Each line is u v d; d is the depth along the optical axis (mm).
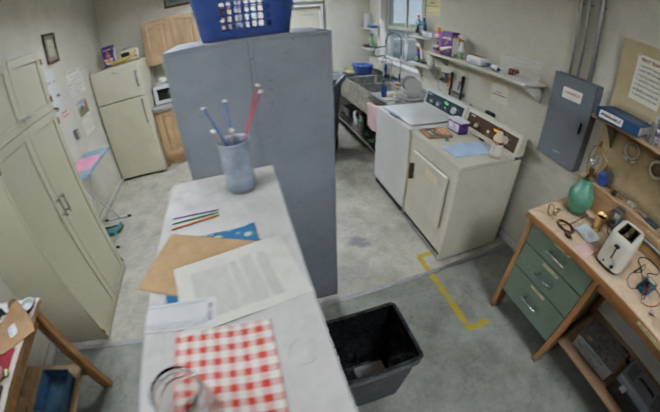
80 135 2708
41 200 1410
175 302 628
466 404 1501
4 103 1061
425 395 1588
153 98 3740
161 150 3913
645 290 954
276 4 1166
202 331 568
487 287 2231
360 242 2753
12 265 1294
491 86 2411
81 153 2774
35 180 1364
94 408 1402
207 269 710
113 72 3068
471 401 1511
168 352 525
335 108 3664
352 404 450
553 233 1407
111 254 2282
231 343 549
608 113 1197
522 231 2403
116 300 2160
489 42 2265
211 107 1283
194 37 3528
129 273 2453
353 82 4001
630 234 1068
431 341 1898
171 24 3323
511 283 1840
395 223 2953
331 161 1631
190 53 1123
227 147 884
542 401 1404
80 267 1746
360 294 2272
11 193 1117
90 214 2038
